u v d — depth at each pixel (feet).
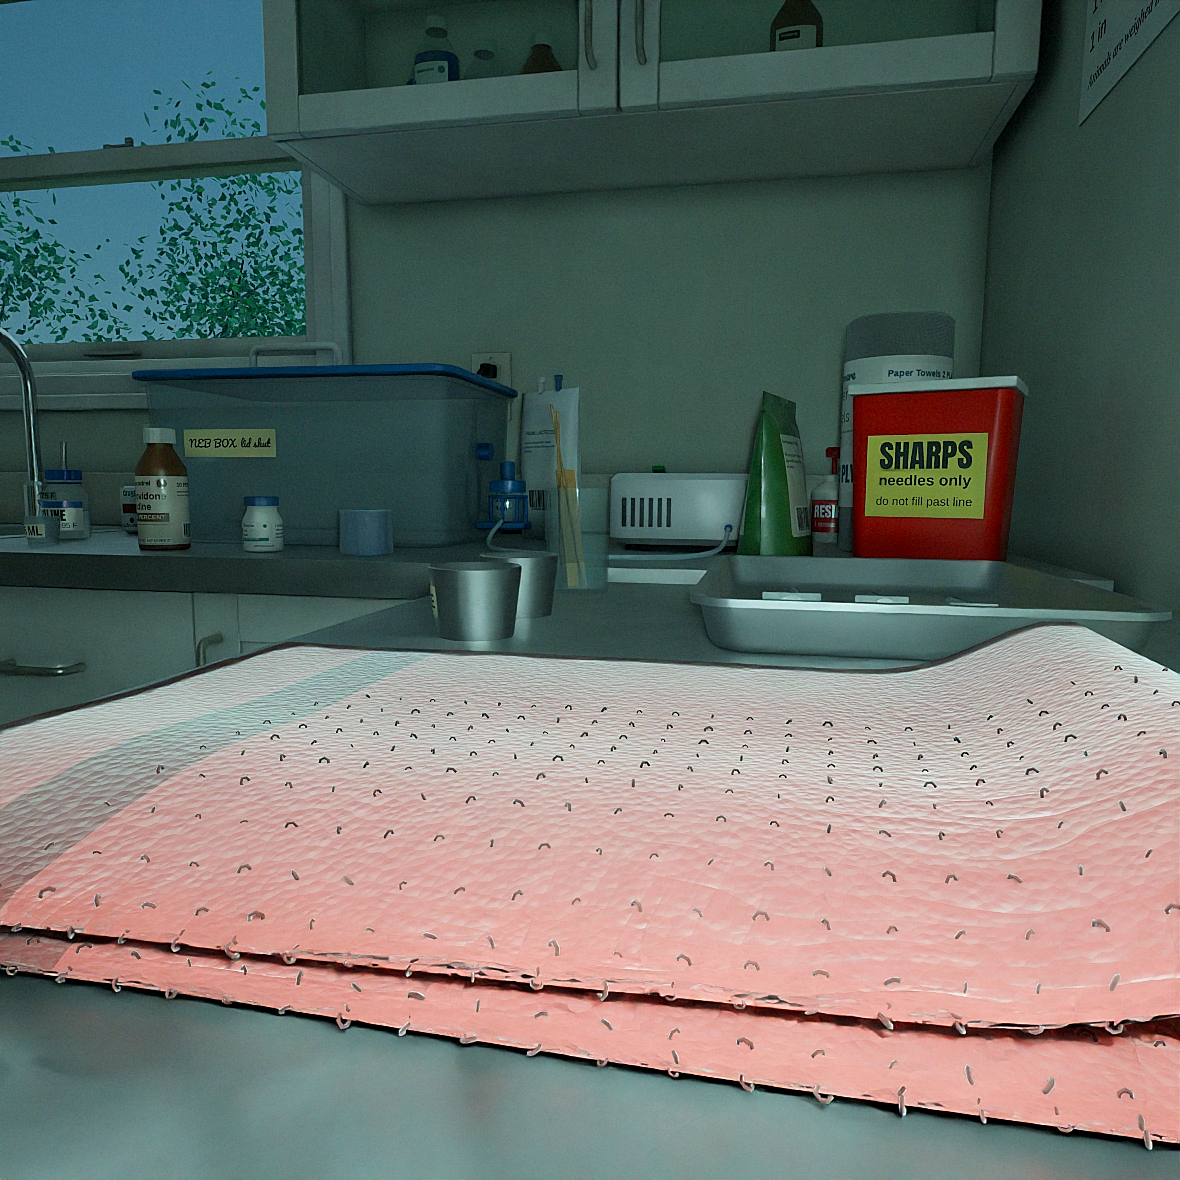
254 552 3.237
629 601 2.154
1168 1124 0.360
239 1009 0.459
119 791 0.586
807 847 0.512
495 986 0.445
